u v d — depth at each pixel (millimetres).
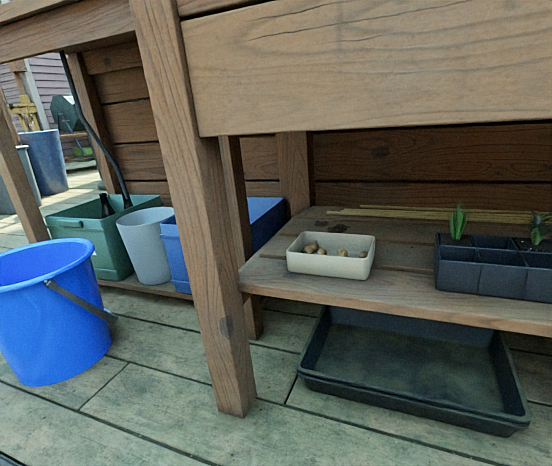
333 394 641
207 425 612
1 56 782
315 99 356
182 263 891
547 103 284
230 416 626
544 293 423
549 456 507
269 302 982
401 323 774
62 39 696
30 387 741
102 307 829
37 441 611
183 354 800
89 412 662
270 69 361
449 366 671
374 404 612
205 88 399
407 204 934
